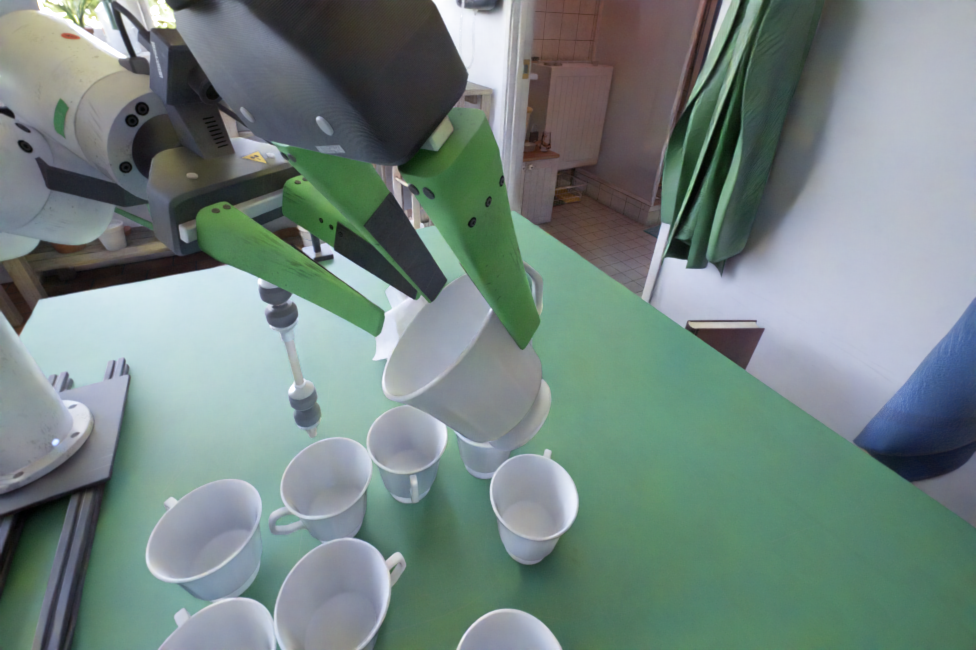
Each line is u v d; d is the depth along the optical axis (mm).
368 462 441
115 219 2028
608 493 511
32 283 1830
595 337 760
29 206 295
